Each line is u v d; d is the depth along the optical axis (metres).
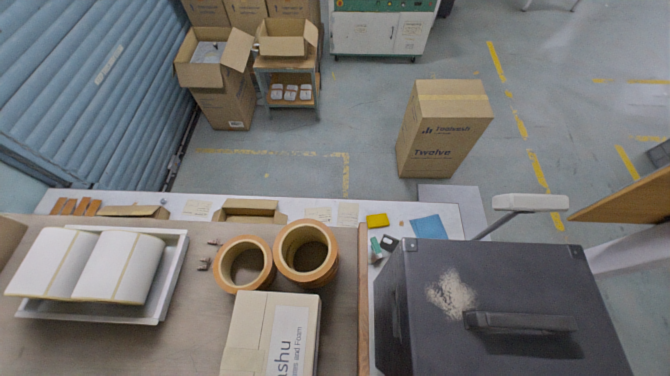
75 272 0.431
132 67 1.992
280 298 0.389
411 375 0.513
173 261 0.477
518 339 0.528
